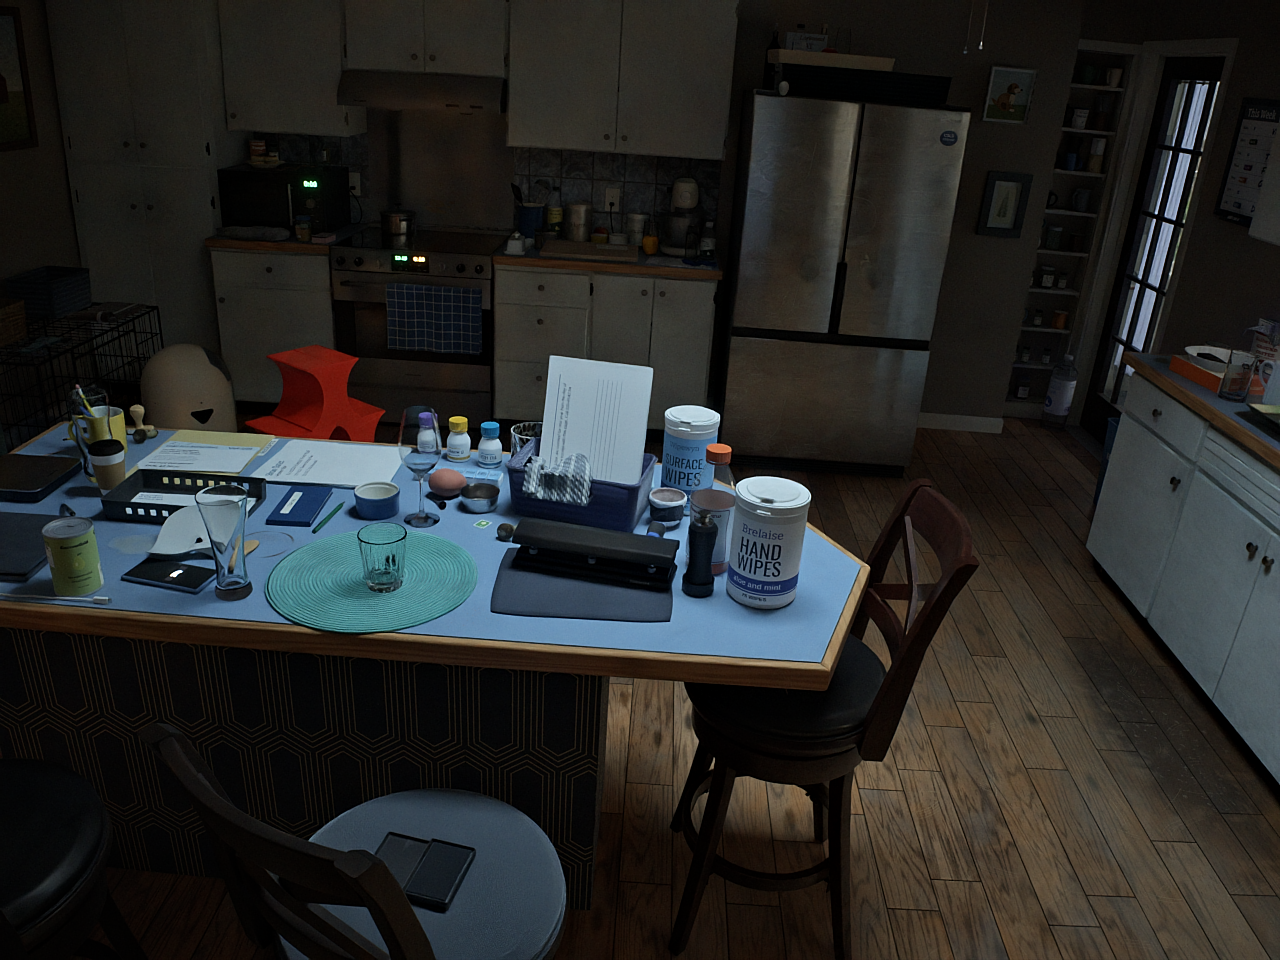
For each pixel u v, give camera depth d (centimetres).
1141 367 339.4
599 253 450.0
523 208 476.3
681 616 160.6
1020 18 450.3
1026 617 348.0
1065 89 462.3
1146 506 334.1
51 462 193.1
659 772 259.4
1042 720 290.8
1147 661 325.0
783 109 390.7
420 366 460.1
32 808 143.9
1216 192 407.7
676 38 429.6
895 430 444.9
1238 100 393.5
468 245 458.8
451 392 462.9
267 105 445.5
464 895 135.6
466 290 437.8
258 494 190.6
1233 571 279.9
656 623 158.1
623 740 270.8
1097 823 250.0
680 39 429.7
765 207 406.8
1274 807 258.6
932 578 371.3
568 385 197.1
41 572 159.1
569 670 150.3
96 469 183.8
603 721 214.9
